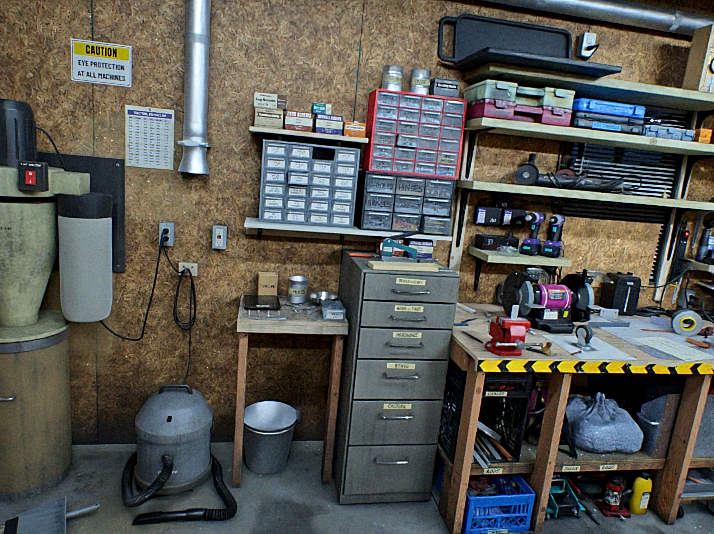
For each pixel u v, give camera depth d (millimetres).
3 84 2129
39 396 2072
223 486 2246
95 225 2025
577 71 2216
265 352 2600
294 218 2314
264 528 2072
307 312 2269
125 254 2369
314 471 2488
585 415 2379
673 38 2635
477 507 2292
